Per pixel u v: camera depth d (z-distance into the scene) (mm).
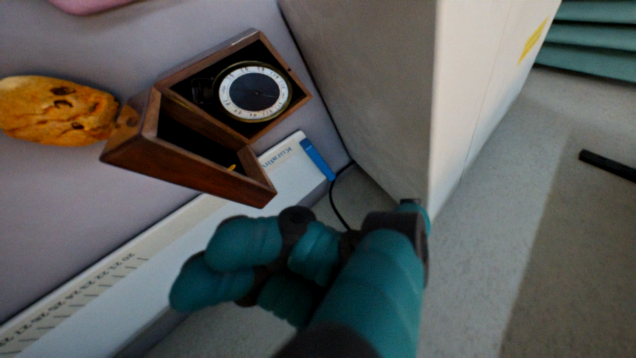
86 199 160
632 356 200
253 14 192
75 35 128
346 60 146
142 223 194
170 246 211
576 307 231
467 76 114
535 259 272
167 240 206
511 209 327
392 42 95
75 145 130
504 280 259
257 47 201
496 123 338
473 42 98
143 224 195
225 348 247
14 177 132
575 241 281
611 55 515
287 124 268
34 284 158
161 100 144
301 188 322
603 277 248
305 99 239
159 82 143
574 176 356
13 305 154
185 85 172
